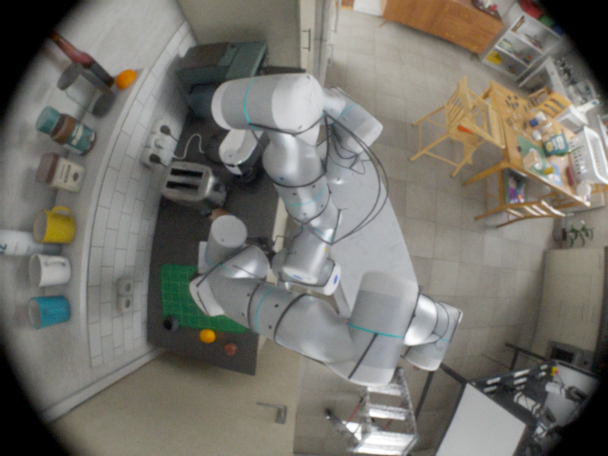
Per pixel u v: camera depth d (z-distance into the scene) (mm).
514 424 592
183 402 721
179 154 1044
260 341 1230
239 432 639
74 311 366
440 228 1942
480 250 1925
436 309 396
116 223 709
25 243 269
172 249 993
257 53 742
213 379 1001
